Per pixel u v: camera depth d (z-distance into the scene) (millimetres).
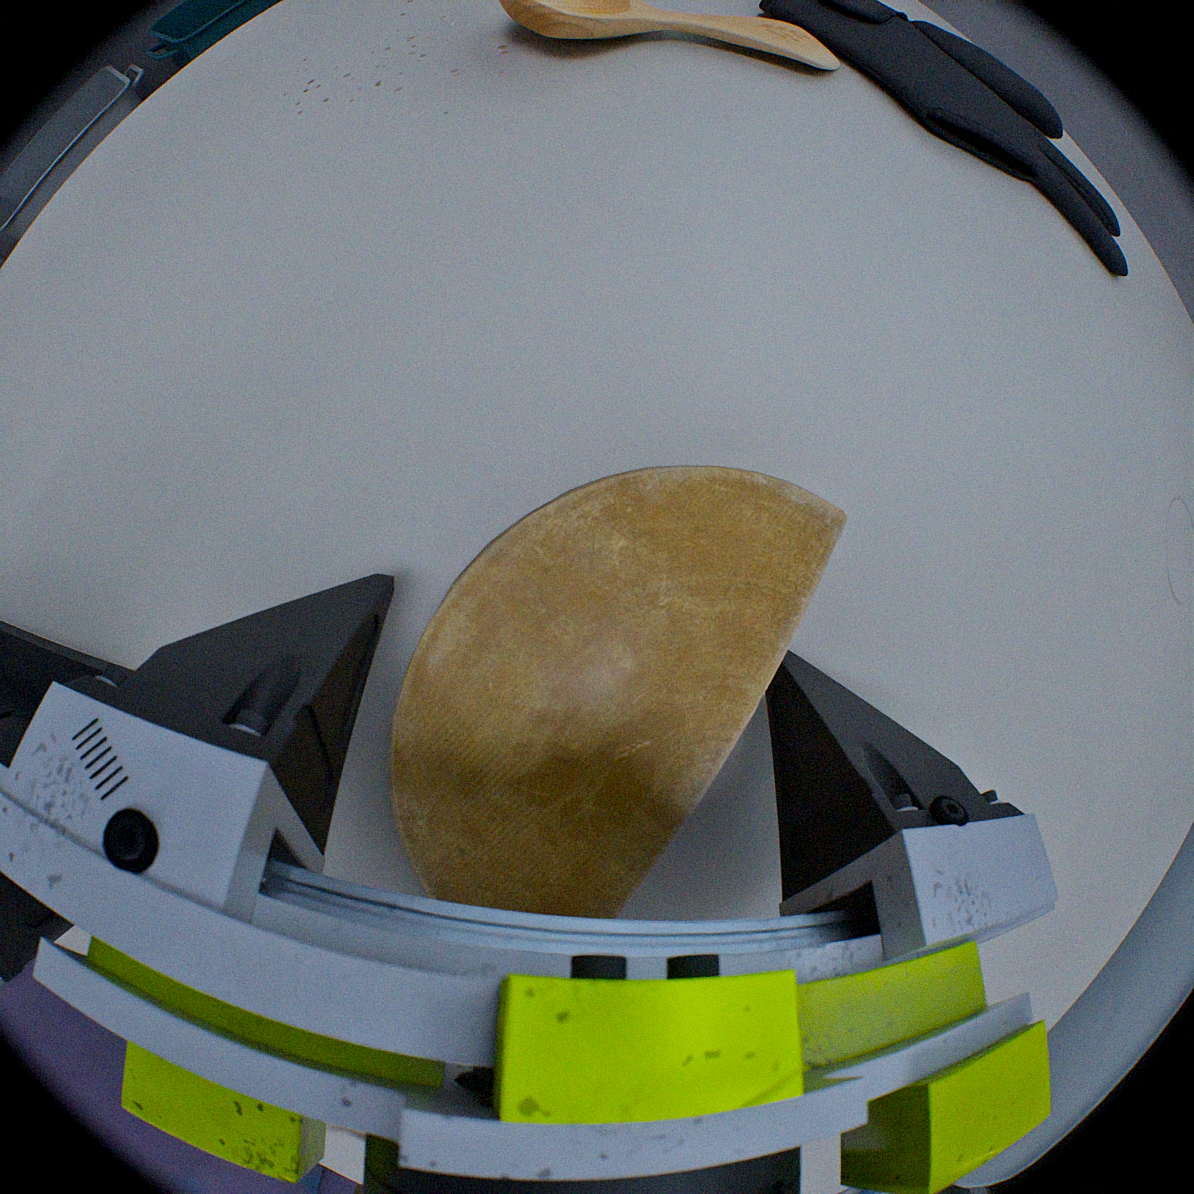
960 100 118
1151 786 156
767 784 140
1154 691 153
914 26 118
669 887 139
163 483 127
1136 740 153
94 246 118
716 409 135
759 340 135
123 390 124
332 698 82
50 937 81
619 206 132
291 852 67
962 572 141
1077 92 138
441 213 129
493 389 132
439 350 131
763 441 136
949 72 116
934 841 67
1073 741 148
